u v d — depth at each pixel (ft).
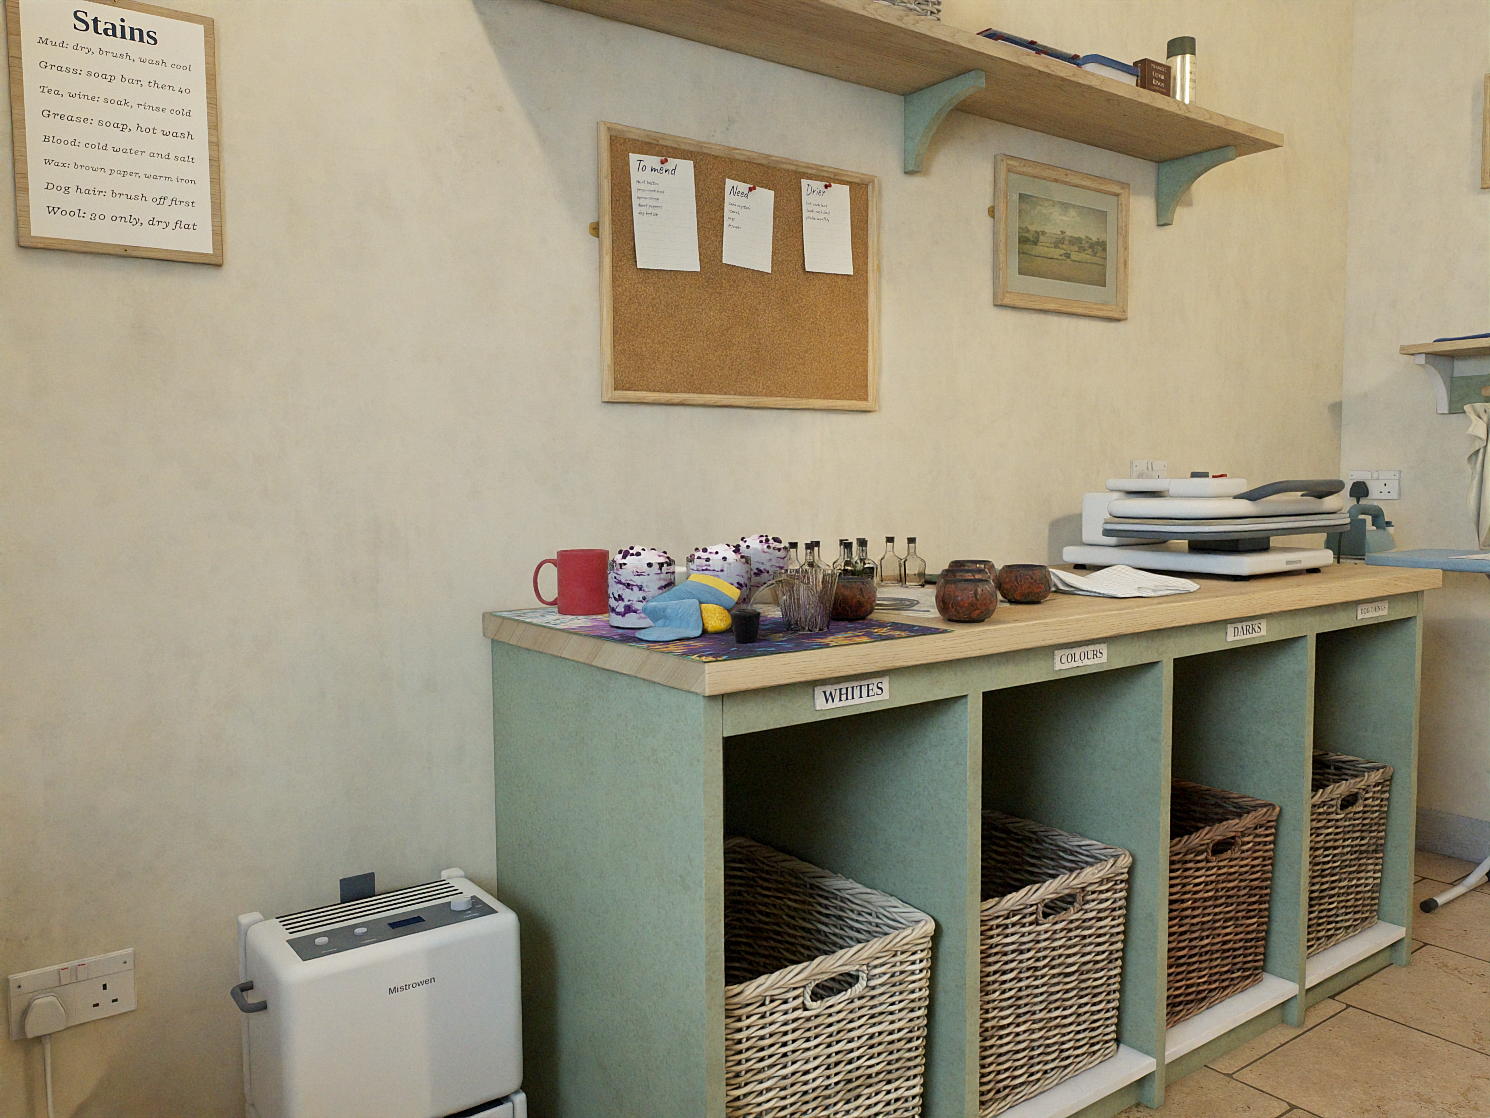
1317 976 7.492
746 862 6.637
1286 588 6.846
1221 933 7.031
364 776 5.657
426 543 5.781
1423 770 10.801
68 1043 4.949
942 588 5.399
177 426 5.073
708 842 4.490
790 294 7.032
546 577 6.191
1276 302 10.424
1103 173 8.841
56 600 4.833
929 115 7.366
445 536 5.839
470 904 5.171
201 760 5.206
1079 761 6.743
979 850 5.444
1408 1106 6.459
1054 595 6.557
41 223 4.691
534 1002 5.795
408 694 5.768
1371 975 8.143
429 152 5.682
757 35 6.473
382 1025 4.778
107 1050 5.041
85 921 4.962
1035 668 5.618
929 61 6.903
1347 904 7.971
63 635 4.855
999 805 7.258
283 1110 4.614
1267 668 7.408
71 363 4.819
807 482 7.244
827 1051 5.077
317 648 5.487
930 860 5.592
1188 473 9.739
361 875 5.387
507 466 6.021
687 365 6.611
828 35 6.481
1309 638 7.193
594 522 6.348
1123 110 7.869
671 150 6.469
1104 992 6.339
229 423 5.200
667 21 6.263
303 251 5.351
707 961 4.518
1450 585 10.534
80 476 4.861
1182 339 9.582
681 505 6.686
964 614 5.335
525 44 5.954
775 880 6.613
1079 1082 6.184
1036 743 6.994
